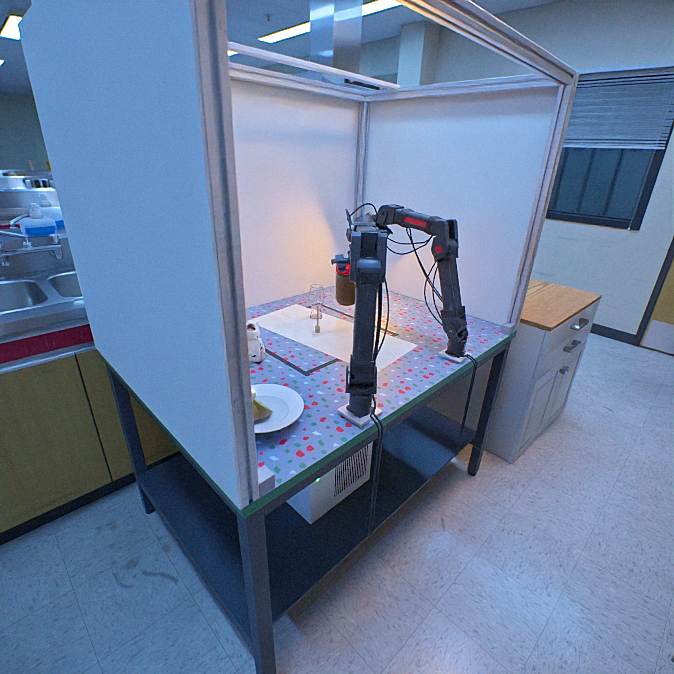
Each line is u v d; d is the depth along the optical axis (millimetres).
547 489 1851
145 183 622
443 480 1885
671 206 3005
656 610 1337
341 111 1737
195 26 419
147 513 1641
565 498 1802
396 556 1508
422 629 1268
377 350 1019
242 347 612
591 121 3201
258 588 881
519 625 1286
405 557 1506
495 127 1440
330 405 1063
